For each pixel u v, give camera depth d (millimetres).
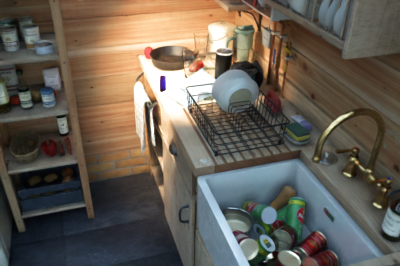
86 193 2495
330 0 1250
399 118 1363
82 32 2321
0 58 1953
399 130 1372
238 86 1759
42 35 2220
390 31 1213
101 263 2322
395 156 1409
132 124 2749
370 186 1491
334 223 1481
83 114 2602
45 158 2359
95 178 2902
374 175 1495
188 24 2482
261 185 1706
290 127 1720
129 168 2942
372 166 1414
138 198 2779
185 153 1689
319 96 1800
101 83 2524
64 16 2244
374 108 1474
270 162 1672
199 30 2524
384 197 1368
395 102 1369
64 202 2514
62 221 2591
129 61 2500
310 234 1558
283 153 1666
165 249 2413
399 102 1352
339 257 1481
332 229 1499
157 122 2416
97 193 2816
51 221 2589
